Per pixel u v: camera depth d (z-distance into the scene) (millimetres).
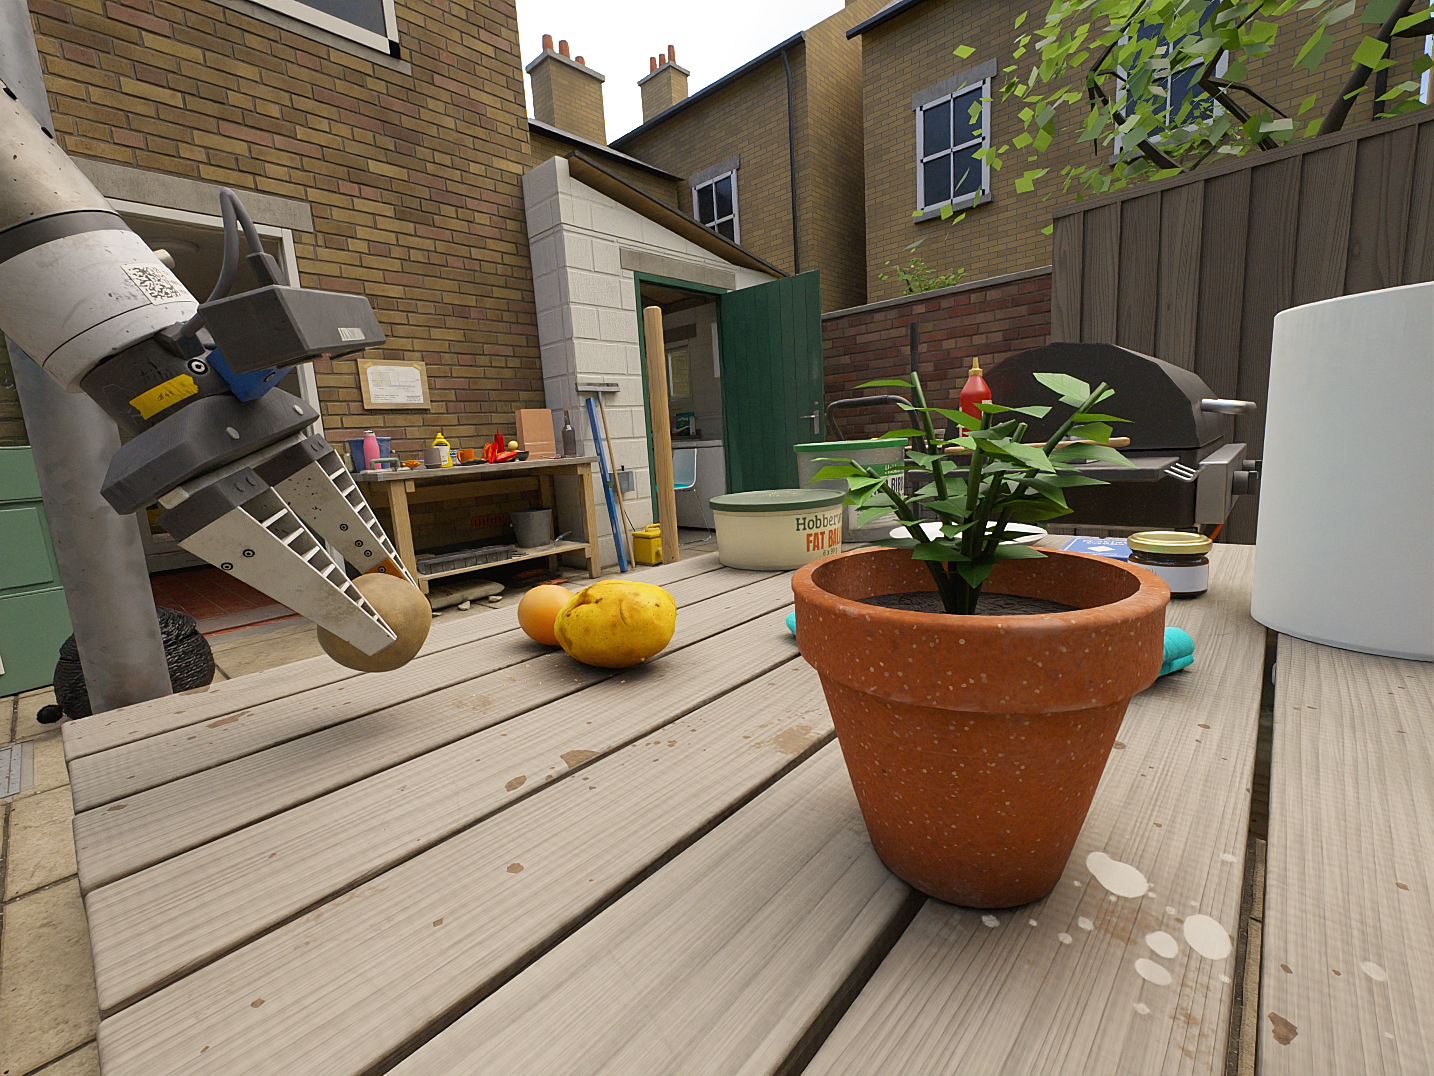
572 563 4521
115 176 2775
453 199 3877
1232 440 1716
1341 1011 151
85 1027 999
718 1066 148
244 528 258
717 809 250
